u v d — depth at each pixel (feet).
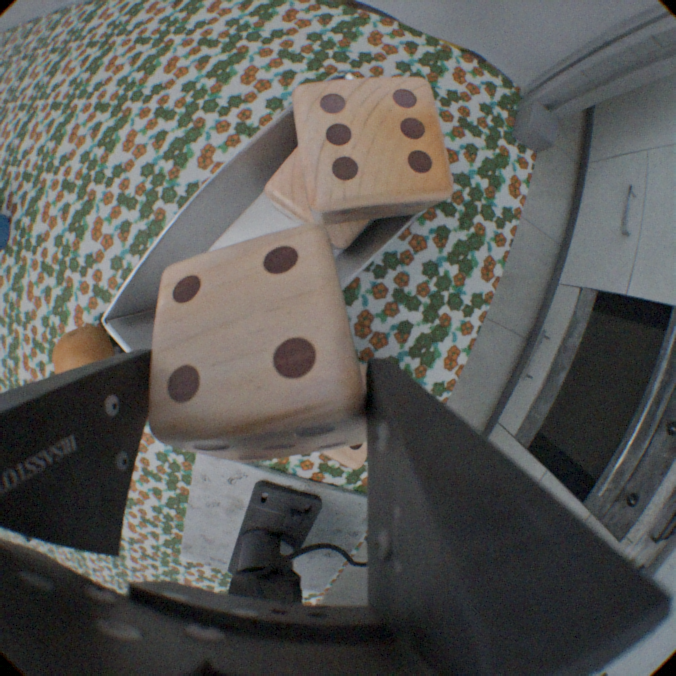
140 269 0.631
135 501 1.043
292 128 0.650
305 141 0.418
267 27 0.698
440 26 0.673
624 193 2.374
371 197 0.441
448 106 0.811
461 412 4.114
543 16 0.420
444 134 0.835
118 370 0.259
